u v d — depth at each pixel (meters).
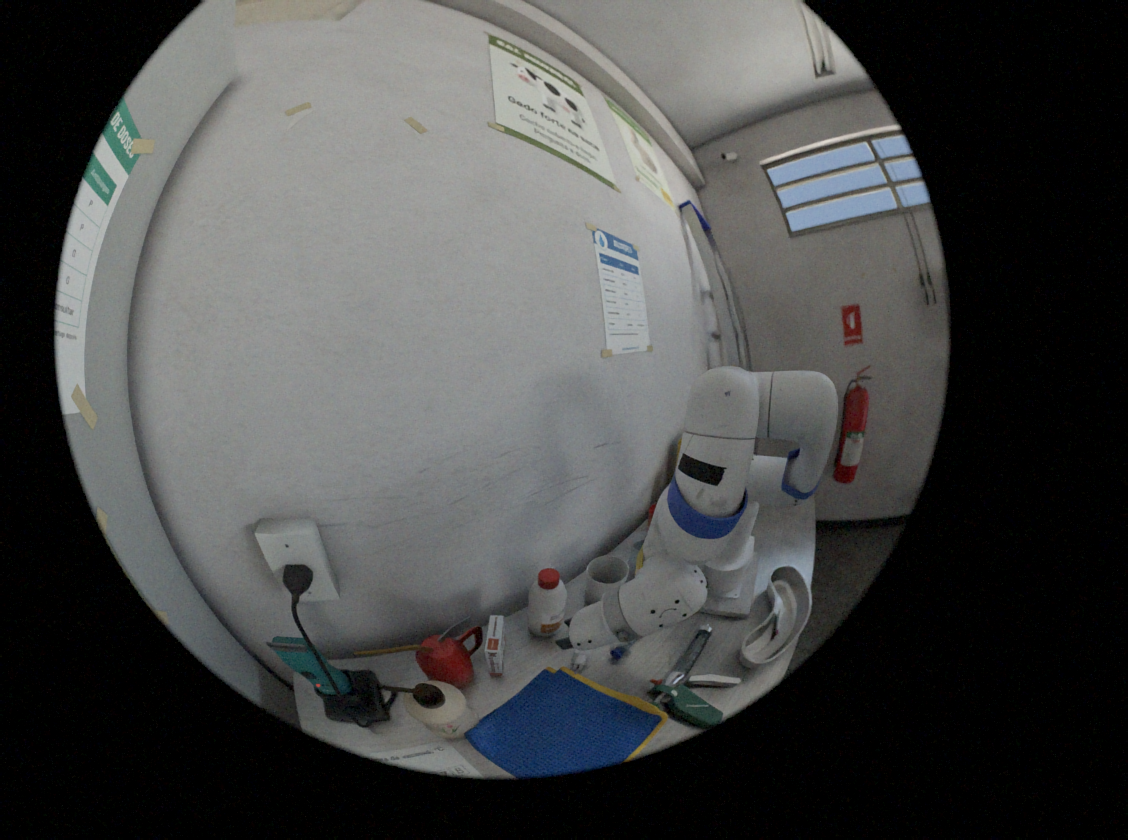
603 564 0.350
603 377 0.497
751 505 0.231
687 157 1.173
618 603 0.153
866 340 0.449
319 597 0.152
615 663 0.140
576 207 0.516
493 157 0.409
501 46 0.488
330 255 0.260
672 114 1.121
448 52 0.381
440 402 0.318
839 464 0.453
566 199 0.502
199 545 0.091
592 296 0.503
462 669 0.134
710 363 0.997
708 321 1.032
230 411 0.176
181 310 0.145
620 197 0.647
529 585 0.351
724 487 0.141
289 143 0.221
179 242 0.137
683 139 1.328
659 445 0.629
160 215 0.108
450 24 0.395
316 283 0.250
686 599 0.114
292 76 0.200
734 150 1.100
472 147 0.386
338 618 0.171
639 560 0.209
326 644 0.136
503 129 0.430
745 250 1.205
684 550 0.138
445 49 0.377
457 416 0.328
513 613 0.322
